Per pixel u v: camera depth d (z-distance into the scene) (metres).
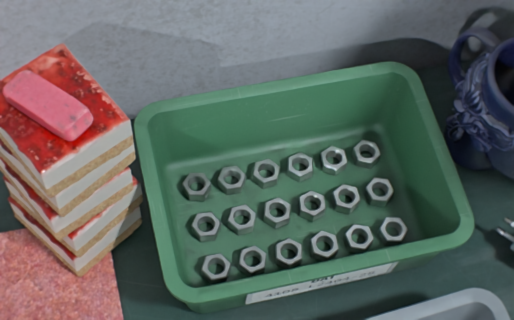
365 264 0.531
